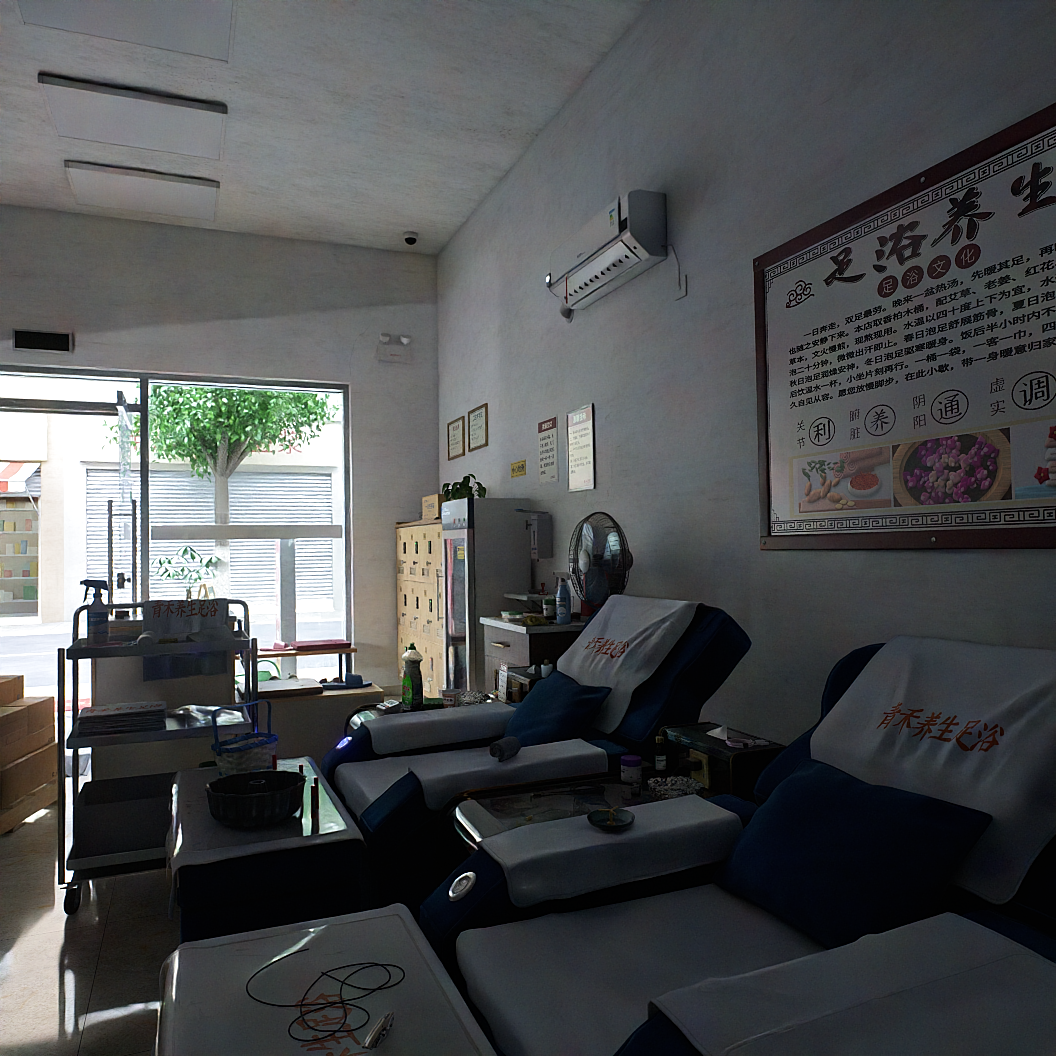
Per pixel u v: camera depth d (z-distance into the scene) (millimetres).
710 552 3352
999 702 1595
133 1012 2132
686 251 3500
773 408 2974
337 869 2108
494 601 4917
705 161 3369
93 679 3817
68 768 4559
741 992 1125
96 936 2560
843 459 2659
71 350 5913
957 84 2271
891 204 2467
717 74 3290
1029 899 1358
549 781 2268
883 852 1450
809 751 1983
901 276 2440
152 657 3173
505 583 4947
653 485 3757
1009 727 1536
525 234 5148
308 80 4342
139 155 5128
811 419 2794
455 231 6441
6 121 4701
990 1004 1076
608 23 3910
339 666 6490
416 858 2238
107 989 2247
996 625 2171
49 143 4960
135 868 2812
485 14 3829
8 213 5813
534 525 4789
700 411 3412
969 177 2227
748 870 1646
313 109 4628
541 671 3406
